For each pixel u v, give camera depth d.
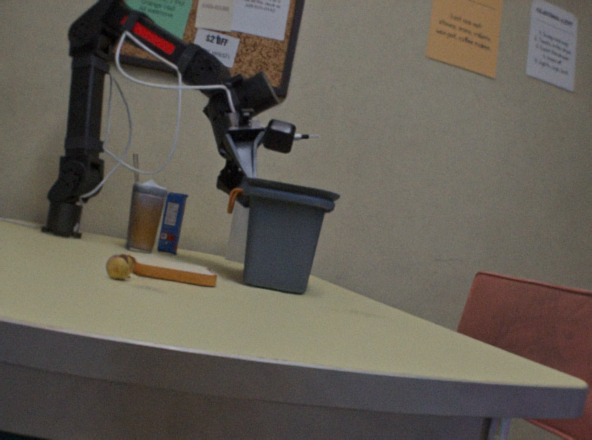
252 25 1.382
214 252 1.391
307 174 1.439
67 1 1.283
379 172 1.484
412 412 0.400
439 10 1.510
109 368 0.346
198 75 0.971
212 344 0.383
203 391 0.362
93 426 0.396
